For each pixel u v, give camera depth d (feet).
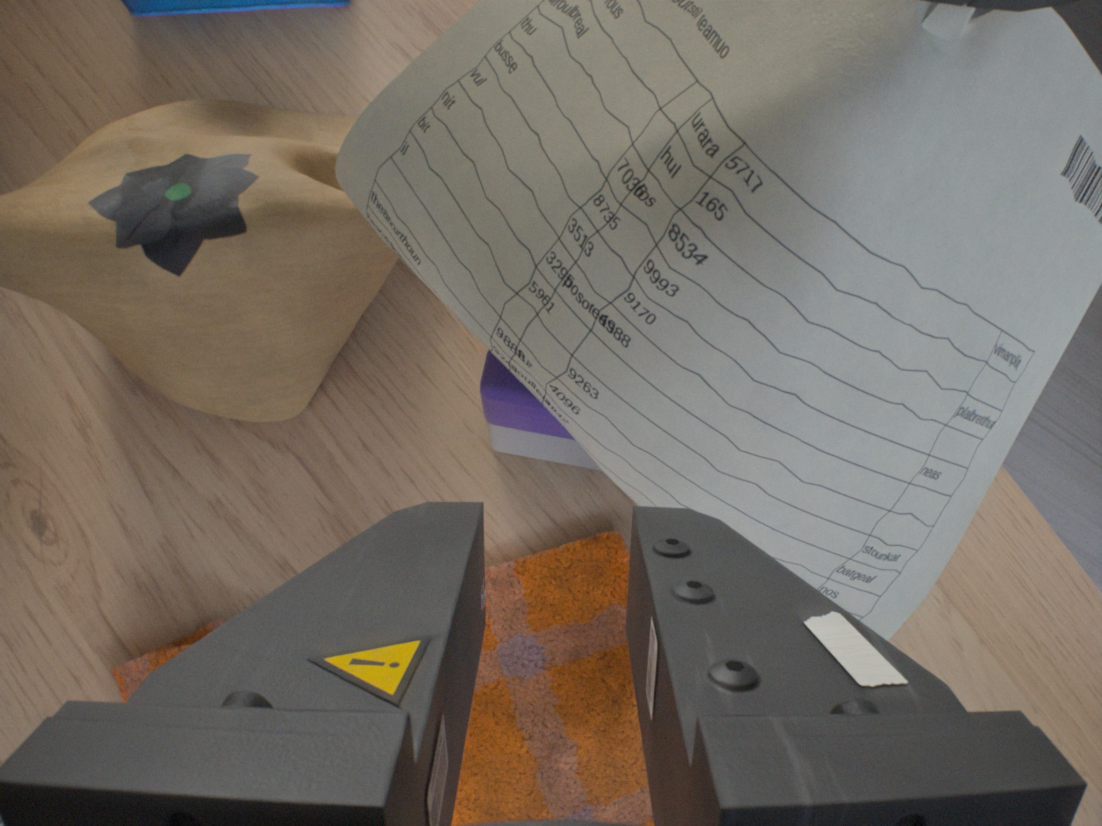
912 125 0.403
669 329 0.516
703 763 0.225
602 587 0.938
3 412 0.880
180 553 0.886
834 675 0.302
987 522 1.041
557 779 0.852
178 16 1.010
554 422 0.791
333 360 0.927
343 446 0.937
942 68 0.390
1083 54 0.433
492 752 0.839
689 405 0.555
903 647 0.993
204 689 0.264
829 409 0.548
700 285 0.487
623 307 0.523
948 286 0.505
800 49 0.403
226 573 0.890
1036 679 1.012
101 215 0.676
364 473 0.935
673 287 0.496
